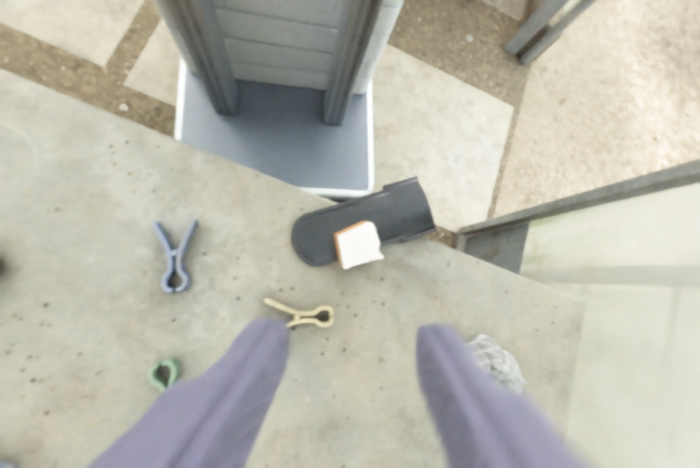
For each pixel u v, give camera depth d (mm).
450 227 1205
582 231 694
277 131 878
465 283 332
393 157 1195
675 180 533
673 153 1556
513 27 1439
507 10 1445
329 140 909
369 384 293
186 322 266
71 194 261
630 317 542
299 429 273
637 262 563
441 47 1329
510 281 345
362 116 946
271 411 271
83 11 1020
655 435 460
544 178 1359
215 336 269
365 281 307
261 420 69
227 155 836
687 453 425
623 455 487
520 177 1330
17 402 234
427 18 1335
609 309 579
